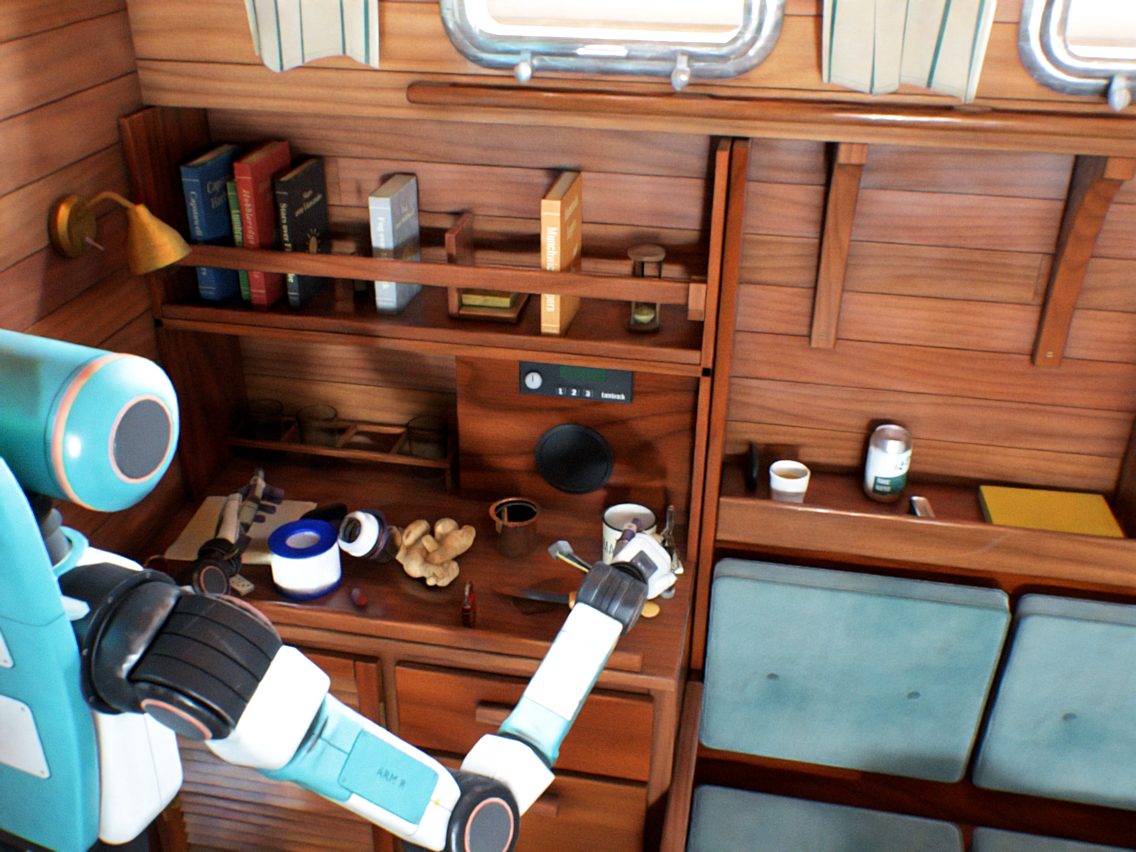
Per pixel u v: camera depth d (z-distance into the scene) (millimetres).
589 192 1833
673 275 1870
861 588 1781
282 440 2061
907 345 1845
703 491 1846
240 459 2128
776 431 1966
